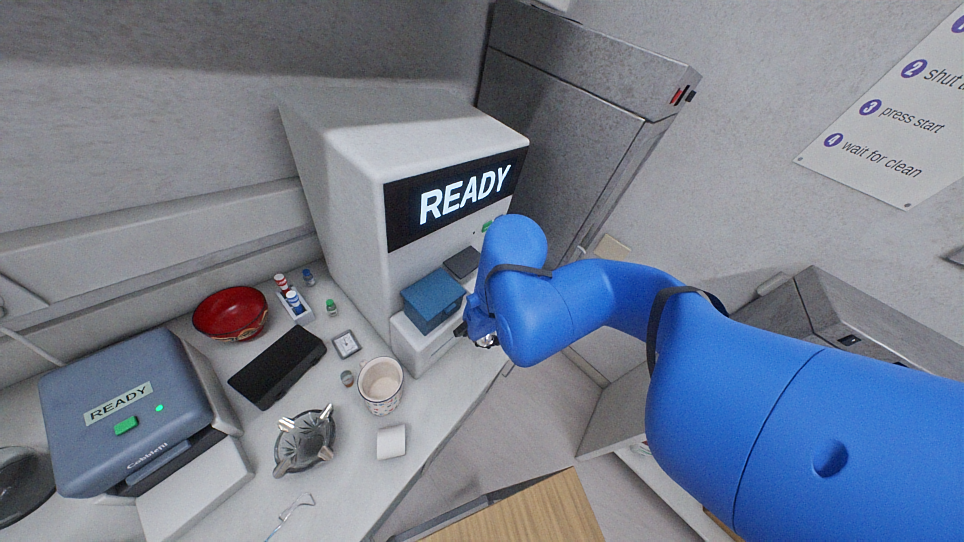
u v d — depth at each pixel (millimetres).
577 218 775
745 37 751
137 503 344
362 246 423
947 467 60
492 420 1425
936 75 598
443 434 518
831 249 816
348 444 469
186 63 372
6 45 277
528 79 696
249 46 409
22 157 319
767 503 82
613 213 1207
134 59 339
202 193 467
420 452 489
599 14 940
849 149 716
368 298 534
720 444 93
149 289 479
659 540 1259
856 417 73
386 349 602
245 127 460
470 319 402
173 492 358
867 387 77
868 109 671
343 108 397
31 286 351
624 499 1337
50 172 339
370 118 399
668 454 112
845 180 742
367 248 412
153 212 413
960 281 692
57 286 369
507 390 1559
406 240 404
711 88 837
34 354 409
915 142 649
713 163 910
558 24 599
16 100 297
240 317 551
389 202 331
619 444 1114
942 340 698
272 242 613
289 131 417
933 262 706
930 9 573
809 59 698
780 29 708
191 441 373
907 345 626
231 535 368
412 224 391
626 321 237
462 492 1187
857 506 67
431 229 439
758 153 831
